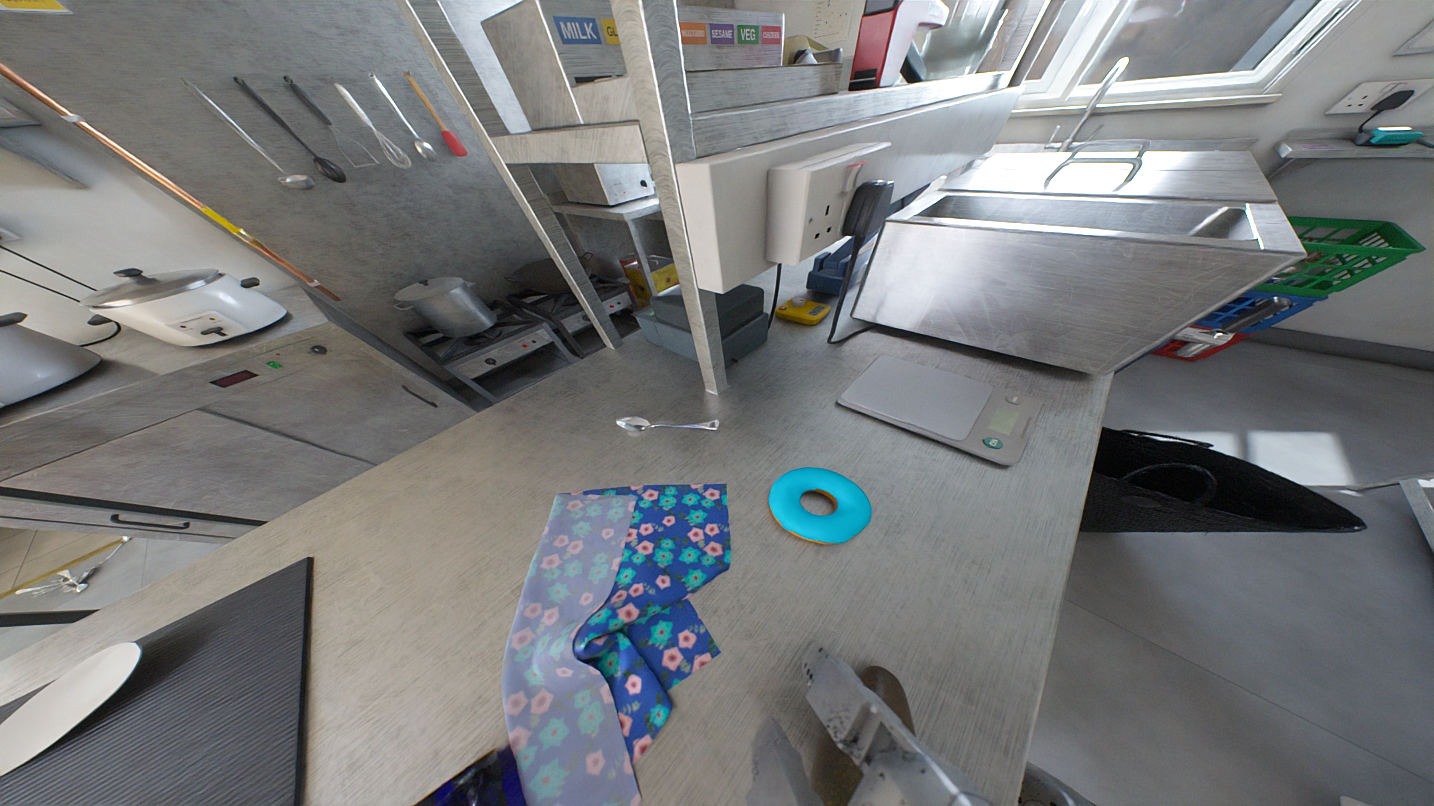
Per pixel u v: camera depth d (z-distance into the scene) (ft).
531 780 0.683
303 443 3.517
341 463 3.887
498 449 1.425
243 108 3.148
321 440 3.667
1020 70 1.861
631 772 0.691
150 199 3.080
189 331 2.673
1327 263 3.793
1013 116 4.872
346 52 3.367
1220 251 0.944
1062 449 1.180
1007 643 0.797
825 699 0.526
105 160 2.842
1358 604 2.755
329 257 4.088
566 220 5.698
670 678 0.801
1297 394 4.405
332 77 3.285
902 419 1.287
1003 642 0.799
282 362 3.045
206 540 3.393
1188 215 1.225
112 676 0.879
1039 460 1.155
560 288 5.198
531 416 1.566
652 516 1.123
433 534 1.150
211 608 1.016
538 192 1.205
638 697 0.771
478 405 5.783
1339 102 3.497
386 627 0.943
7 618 2.537
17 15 2.356
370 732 0.779
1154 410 4.418
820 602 0.895
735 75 0.942
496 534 1.128
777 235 0.910
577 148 0.833
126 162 2.907
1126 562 3.131
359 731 0.782
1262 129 3.899
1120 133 4.493
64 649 0.976
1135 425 4.268
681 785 0.676
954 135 1.562
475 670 0.850
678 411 1.502
